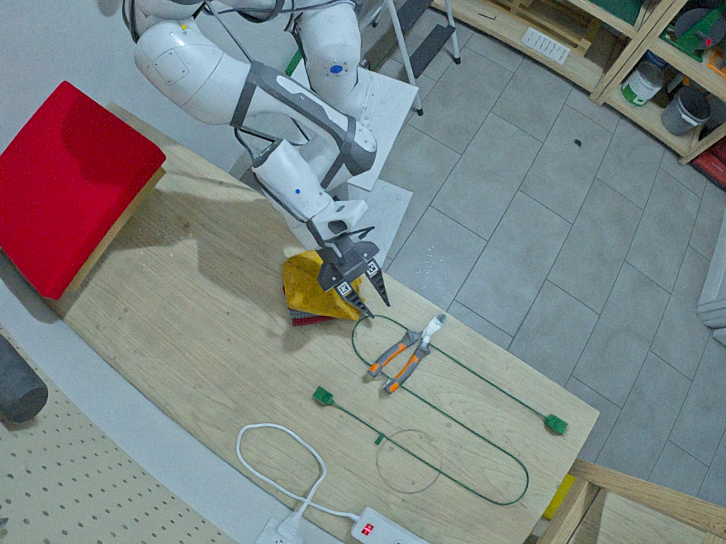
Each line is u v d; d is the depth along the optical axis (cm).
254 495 73.0
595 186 188.1
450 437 79.7
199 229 90.9
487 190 188.2
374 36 210.6
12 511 27.5
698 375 165.0
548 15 203.7
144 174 75.7
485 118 197.4
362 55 207.5
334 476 78.4
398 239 183.4
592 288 176.4
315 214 68.1
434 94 200.9
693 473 154.2
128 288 88.1
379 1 205.0
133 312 86.8
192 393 82.6
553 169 190.4
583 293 176.0
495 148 193.3
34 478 33.2
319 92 92.6
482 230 183.7
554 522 75.4
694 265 177.7
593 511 72.9
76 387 63.7
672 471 155.1
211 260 89.2
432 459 78.7
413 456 79.0
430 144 194.2
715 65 146.3
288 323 85.7
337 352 84.1
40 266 69.7
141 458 58.2
